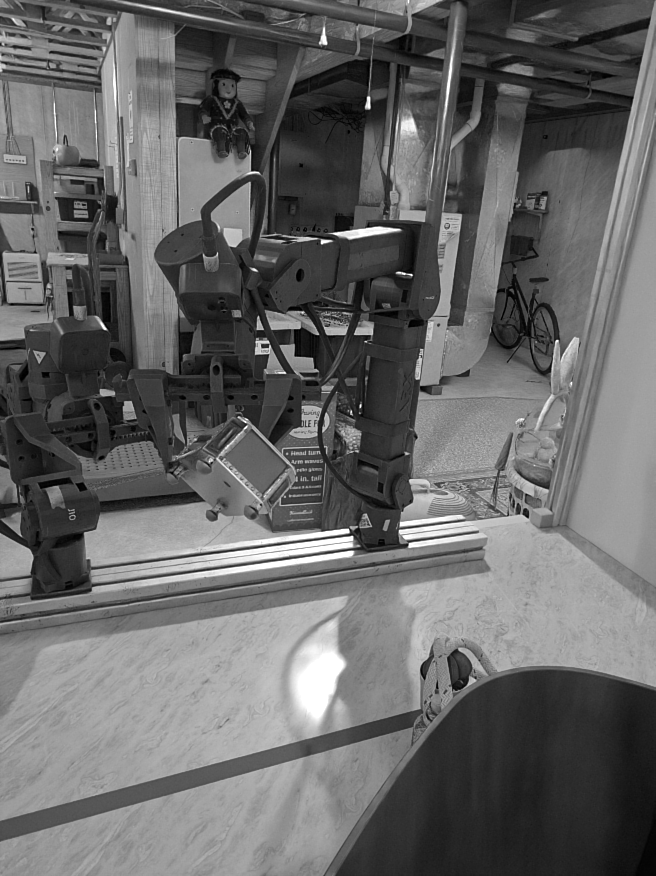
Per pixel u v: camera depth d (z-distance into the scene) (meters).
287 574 0.874
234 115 3.777
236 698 0.686
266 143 4.420
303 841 0.538
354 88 4.633
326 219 7.576
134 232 4.042
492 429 4.153
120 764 0.597
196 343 0.538
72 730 0.630
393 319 0.802
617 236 0.948
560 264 6.284
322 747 0.632
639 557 0.984
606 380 1.024
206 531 2.628
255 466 0.395
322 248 0.631
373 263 0.708
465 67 3.356
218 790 0.579
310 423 2.523
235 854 0.523
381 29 2.877
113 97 4.765
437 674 0.579
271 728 0.651
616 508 1.021
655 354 0.933
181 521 2.693
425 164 4.374
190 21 2.692
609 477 1.031
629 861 0.294
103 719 0.646
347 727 0.659
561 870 0.307
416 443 3.801
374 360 0.839
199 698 0.682
